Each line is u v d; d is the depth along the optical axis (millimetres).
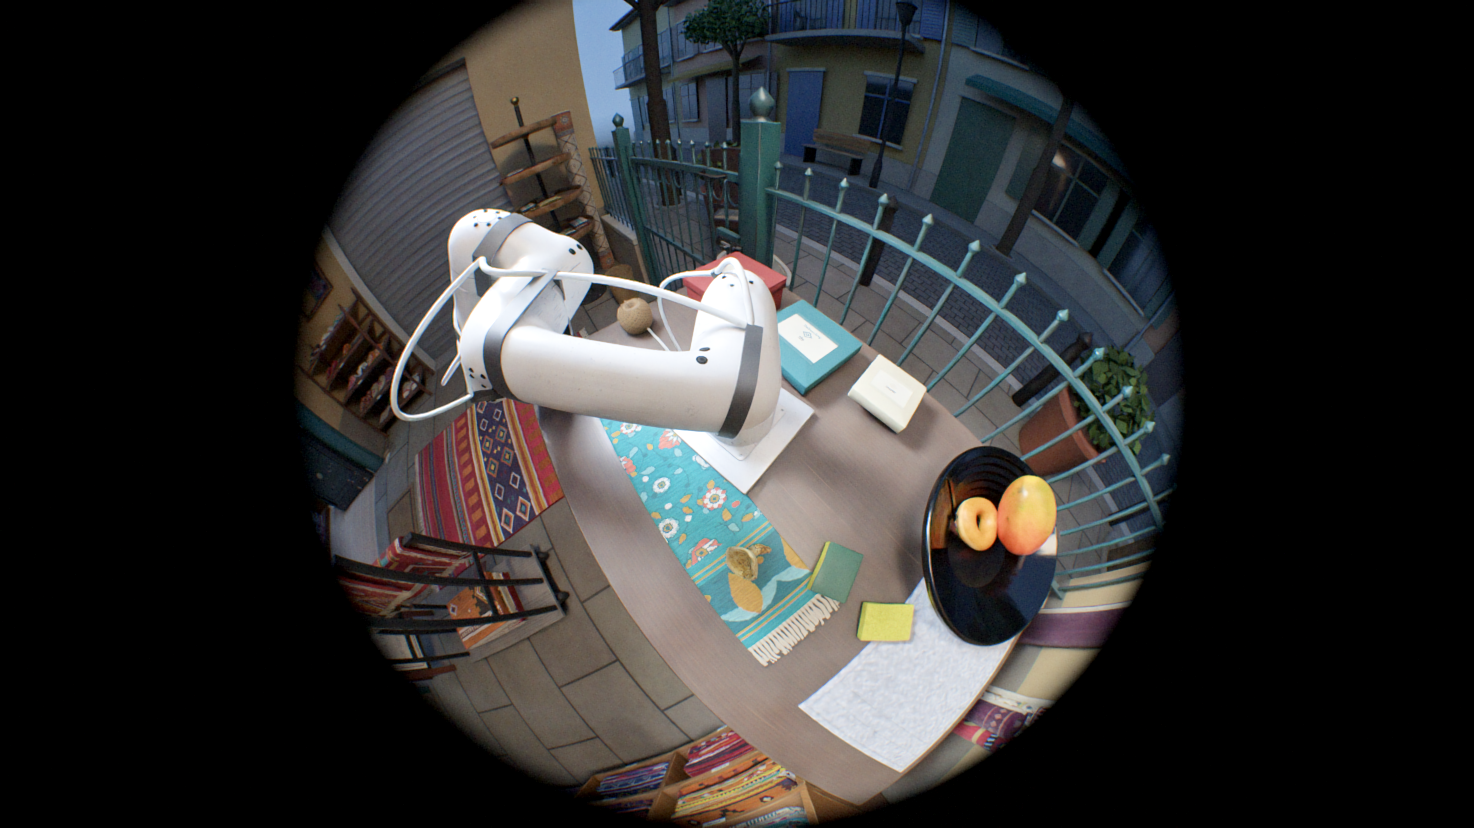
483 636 497
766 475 426
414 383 1294
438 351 1654
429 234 1053
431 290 1323
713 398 168
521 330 142
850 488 410
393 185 557
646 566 342
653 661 724
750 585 329
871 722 180
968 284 391
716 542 364
